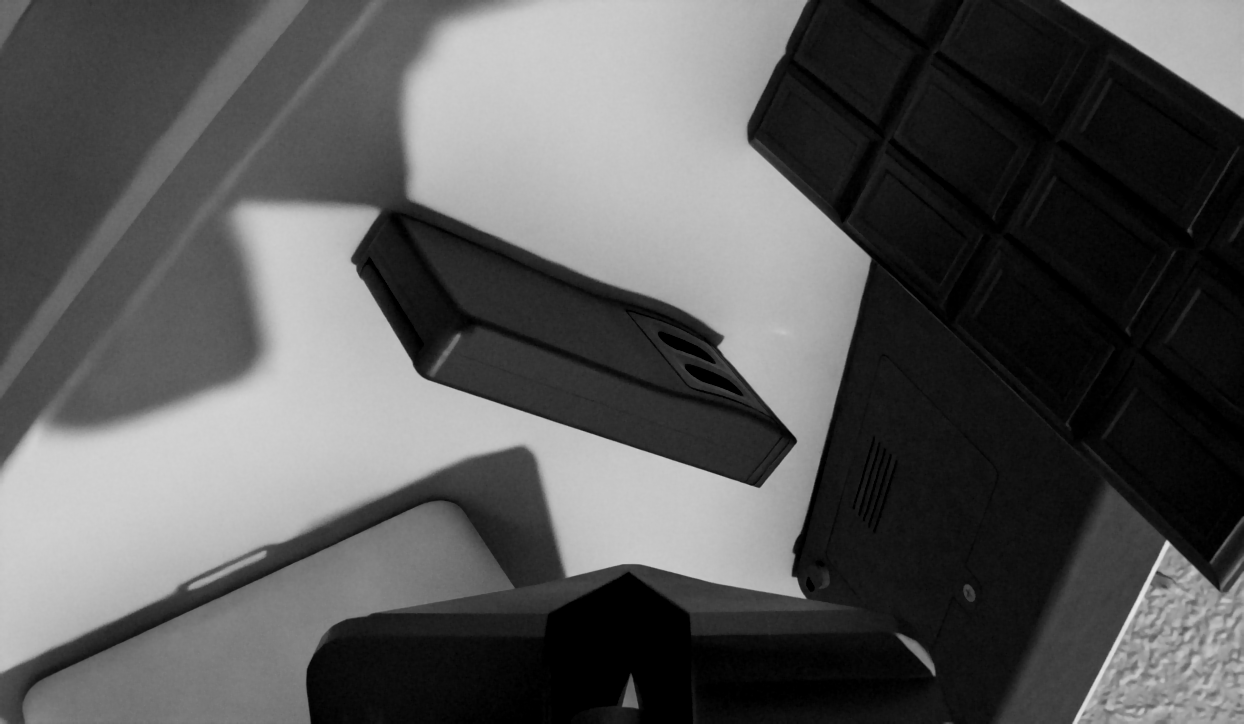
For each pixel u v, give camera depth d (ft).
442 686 0.529
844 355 1.428
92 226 1.131
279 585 1.205
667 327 1.230
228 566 1.198
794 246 1.290
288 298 1.056
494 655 0.525
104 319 1.006
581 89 1.066
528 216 1.119
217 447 1.111
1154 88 0.849
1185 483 0.818
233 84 1.069
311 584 1.202
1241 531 0.787
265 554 1.211
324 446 1.166
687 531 1.487
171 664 1.156
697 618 0.534
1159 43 1.364
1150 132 0.852
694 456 1.161
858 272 1.357
